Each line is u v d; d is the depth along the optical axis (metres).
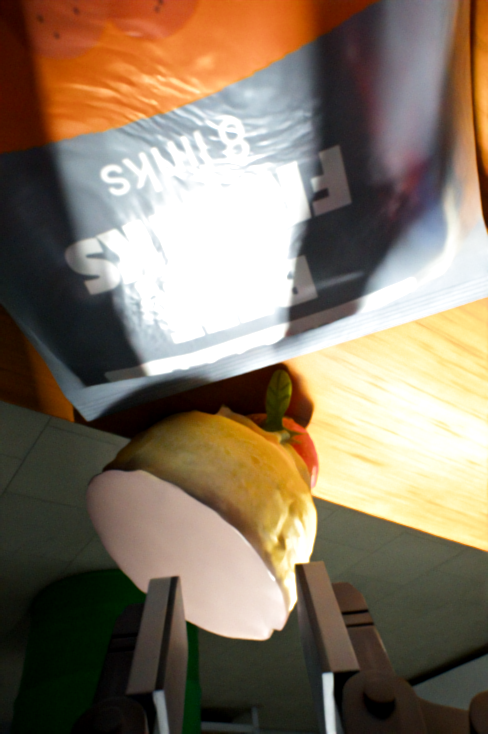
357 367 0.205
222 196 0.106
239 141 0.099
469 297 0.159
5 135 0.094
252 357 0.167
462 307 0.189
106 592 1.774
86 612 1.732
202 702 2.940
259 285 0.121
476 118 0.144
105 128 0.095
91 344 0.129
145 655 0.104
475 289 0.157
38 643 1.741
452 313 0.191
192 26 0.086
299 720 3.380
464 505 0.284
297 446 0.196
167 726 0.097
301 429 0.204
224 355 0.135
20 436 1.319
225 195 0.106
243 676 2.711
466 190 0.128
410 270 0.123
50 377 0.194
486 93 0.140
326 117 0.097
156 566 0.192
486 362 0.210
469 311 0.191
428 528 0.298
